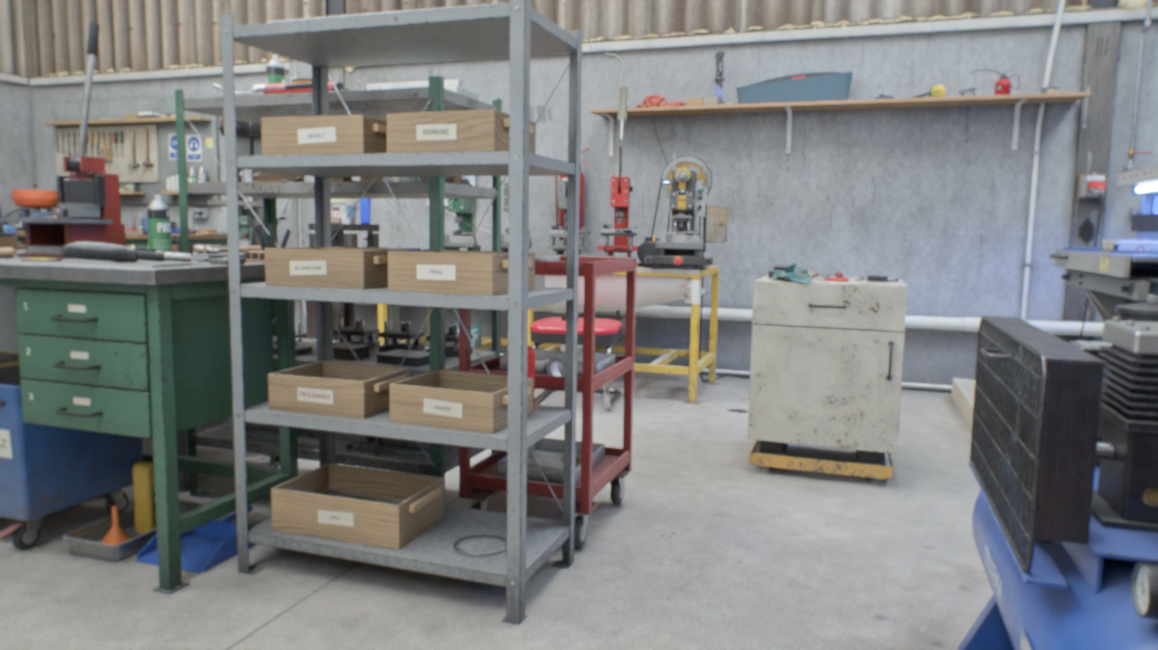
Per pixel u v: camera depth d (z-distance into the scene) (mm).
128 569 2244
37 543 2415
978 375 1743
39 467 2333
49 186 7247
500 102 2795
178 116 2711
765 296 3137
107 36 6940
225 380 2315
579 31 2154
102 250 2263
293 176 2911
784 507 2838
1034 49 4642
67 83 7040
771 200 5204
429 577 2224
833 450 3596
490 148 1903
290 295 2092
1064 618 1175
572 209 2231
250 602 2060
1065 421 1147
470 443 1961
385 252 2160
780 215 5195
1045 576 1192
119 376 2090
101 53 6943
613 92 5474
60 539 2448
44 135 7206
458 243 5026
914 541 2542
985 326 1693
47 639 1861
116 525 2380
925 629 1975
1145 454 1218
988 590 2198
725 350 5397
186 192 2731
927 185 4895
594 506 2445
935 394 4902
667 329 5513
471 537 2202
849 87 4842
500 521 2326
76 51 7066
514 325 1889
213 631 1910
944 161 4852
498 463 2576
